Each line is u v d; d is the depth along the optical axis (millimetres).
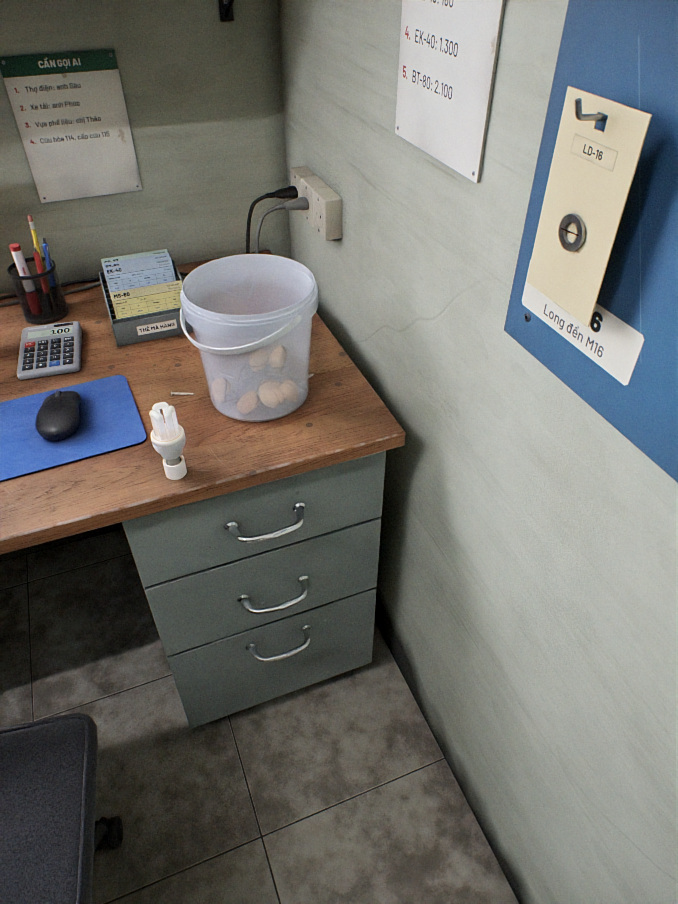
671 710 631
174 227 1338
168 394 1031
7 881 771
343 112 1009
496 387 786
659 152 464
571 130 502
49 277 1181
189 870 1178
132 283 1229
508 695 970
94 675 1470
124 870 1178
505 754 1035
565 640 781
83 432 953
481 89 662
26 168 1171
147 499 854
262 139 1294
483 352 794
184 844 1210
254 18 1158
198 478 884
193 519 933
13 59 1062
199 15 1125
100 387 1038
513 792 1042
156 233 1332
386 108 874
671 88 443
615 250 527
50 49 1076
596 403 595
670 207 467
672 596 590
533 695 894
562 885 957
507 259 700
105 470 896
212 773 1307
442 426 954
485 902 1140
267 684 1304
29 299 1192
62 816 828
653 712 657
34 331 1141
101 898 1146
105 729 1376
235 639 1162
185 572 998
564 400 668
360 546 1128
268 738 1361
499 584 908
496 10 611
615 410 573
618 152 464
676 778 649
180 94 1190
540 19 567
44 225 1242
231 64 1190
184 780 1297
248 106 1246
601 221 496
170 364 1095
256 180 1341
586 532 688
